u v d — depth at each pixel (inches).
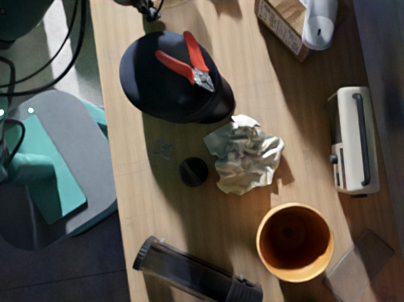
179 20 31.92
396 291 30.15
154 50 27.89
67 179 47.04
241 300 26.96
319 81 31.48
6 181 39.20
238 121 29.59
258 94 31.41
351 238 30.48
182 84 27.03
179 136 31.15
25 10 19.65
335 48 31.70
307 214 27.51
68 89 60.27
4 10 19.37
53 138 47.84
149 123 31.24
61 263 58.16
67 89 60.27
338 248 30.42
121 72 28.43
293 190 30.79
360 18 32.57
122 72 28.36
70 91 60.24
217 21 31.90
